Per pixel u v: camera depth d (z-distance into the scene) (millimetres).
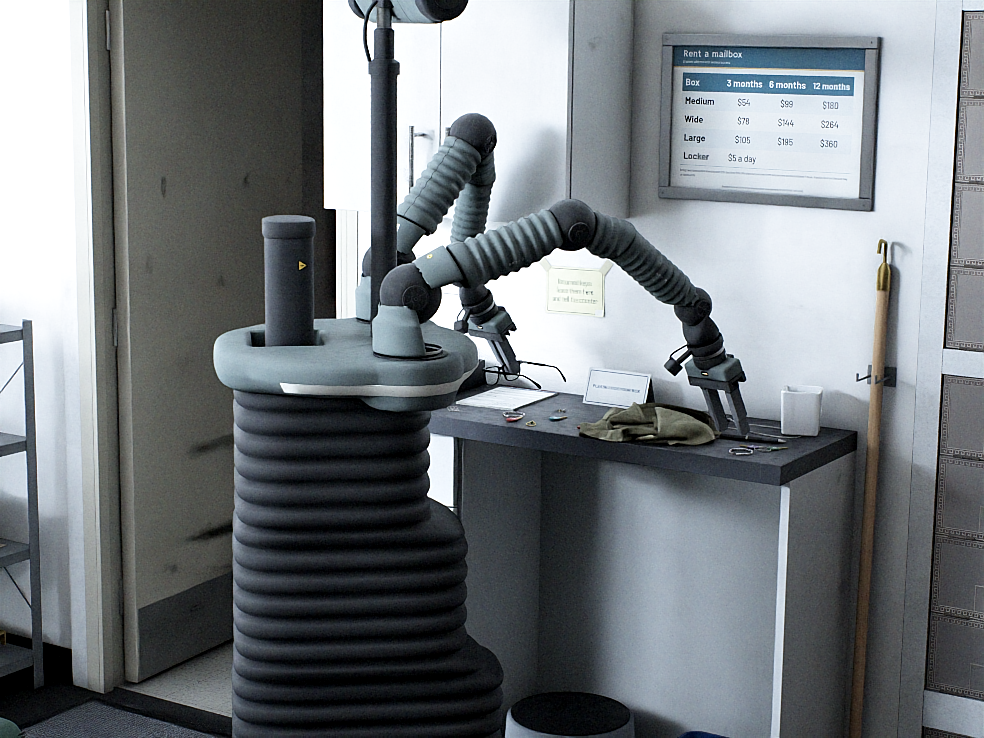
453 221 3851
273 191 5509
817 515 3679
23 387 5120
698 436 3690
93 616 5086
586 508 4179
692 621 4074
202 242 5231
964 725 3782
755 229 3874
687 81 3904
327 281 6020
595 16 3818
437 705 3518
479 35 3852
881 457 3796
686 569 4063
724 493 3986
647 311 4039
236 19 5271
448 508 3650
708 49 3868
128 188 4927
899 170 3689
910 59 3645
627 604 4157
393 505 3408
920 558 3781
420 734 3517
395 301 3249
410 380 3234
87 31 4792
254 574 3430
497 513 4089
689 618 4077
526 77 3806
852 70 3706
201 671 5293
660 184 3964
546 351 4192
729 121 3865
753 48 3813
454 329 3892
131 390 5018
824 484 3693
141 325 5029
